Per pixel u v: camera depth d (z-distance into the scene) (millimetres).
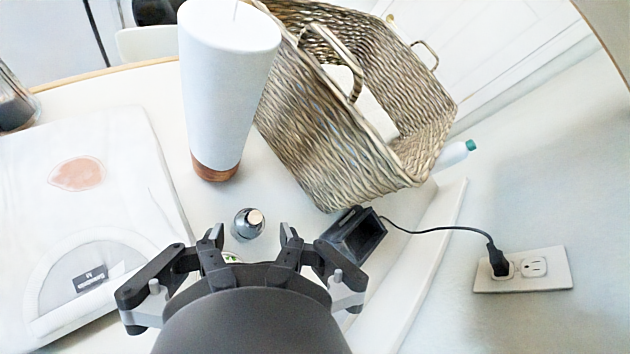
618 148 186
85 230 161
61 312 120
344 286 109
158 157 236
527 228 235
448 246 346
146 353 164
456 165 727
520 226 249
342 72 411
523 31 733
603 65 400
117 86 259
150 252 190
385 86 533
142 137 232
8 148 135
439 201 510
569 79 545
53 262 132
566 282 133
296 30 318
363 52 522
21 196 133
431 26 1045
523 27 724
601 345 77
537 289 154
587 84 404
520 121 606
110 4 614
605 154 202
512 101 914
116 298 65
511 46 801
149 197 212
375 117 399
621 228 122
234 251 264
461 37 961
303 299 62
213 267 95
